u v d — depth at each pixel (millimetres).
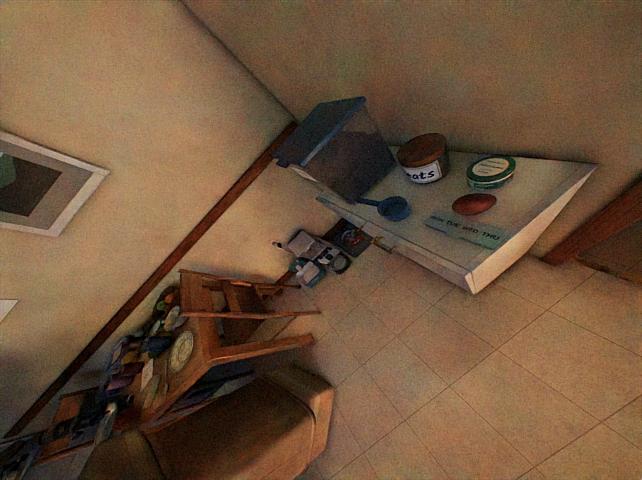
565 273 821
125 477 560
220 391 1590
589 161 359
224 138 867
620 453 587
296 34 463
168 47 637
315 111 546
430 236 460
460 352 890
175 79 687
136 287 1091
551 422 677
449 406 831
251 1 446
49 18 512
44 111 594
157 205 897
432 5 277
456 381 854
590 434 627
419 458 810
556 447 650
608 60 235
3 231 705
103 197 785
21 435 1332
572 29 228
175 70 674
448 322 966
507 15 246
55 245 802
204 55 687
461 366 867
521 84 306
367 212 605
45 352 1059
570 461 625
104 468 579
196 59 683
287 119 948
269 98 860
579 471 609
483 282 722
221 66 724
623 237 778
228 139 877
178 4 596
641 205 369
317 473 979
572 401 673
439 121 468
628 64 229
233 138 884
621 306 706
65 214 742
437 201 492
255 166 995
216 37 670
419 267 1165
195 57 679
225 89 769
